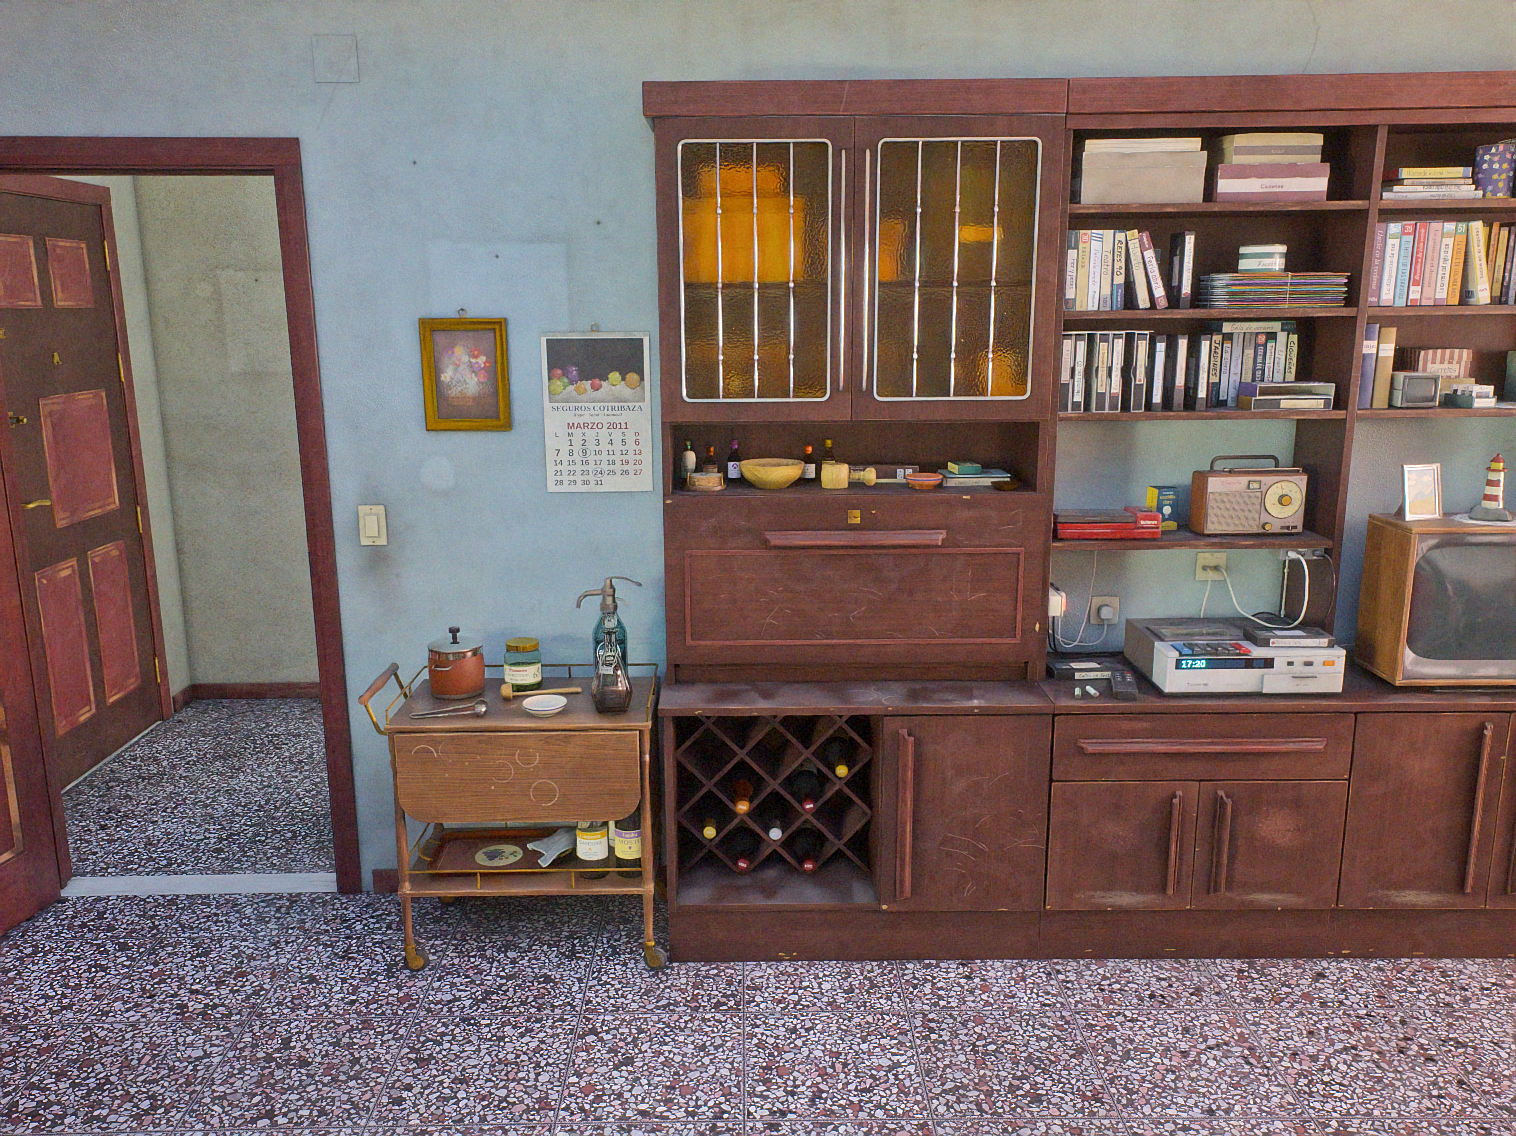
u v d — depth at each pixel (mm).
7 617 3349
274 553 5240
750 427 3301
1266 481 3142
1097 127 2883
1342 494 3094
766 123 2868
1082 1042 2860
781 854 3435
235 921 3446
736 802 3169
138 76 3115
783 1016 2967
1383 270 2993
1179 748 3022
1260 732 3044
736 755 3246
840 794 3547
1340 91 2858
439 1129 2578
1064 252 2956
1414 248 2978
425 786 3028
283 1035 2912
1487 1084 2716
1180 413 3047
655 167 2905
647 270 3228
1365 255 2966
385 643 3446
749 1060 2798
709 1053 2824
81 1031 2941
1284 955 3216
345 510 3362
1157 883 3131
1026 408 3019
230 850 3890
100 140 3135
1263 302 3010
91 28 3090
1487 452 3354
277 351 5054
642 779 3056
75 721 4442
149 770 4560
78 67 3110
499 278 3230
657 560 3400
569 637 3447
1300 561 3307
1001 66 3126
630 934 3352
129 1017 2995
